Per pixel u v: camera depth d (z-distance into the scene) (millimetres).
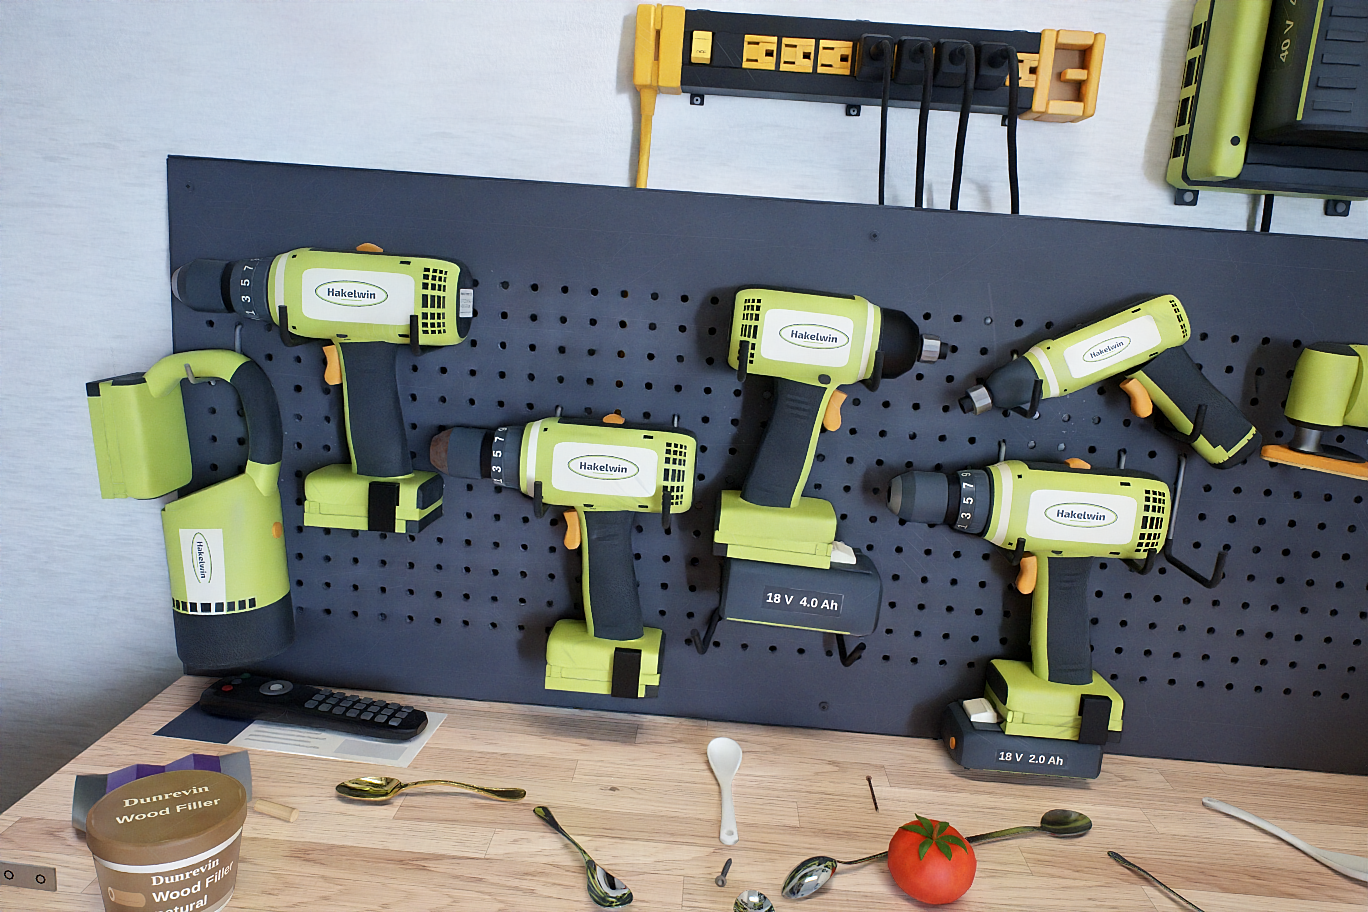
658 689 812
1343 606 857
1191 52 796
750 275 822
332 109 850
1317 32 685
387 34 835
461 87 842
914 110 830
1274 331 813
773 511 785
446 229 825
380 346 792
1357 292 804
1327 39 681
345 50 839
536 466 793
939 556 863
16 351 904
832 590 786
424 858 669
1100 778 846
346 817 709
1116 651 917
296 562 889
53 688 970
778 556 787
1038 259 809
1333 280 803
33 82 855
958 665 882
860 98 796
